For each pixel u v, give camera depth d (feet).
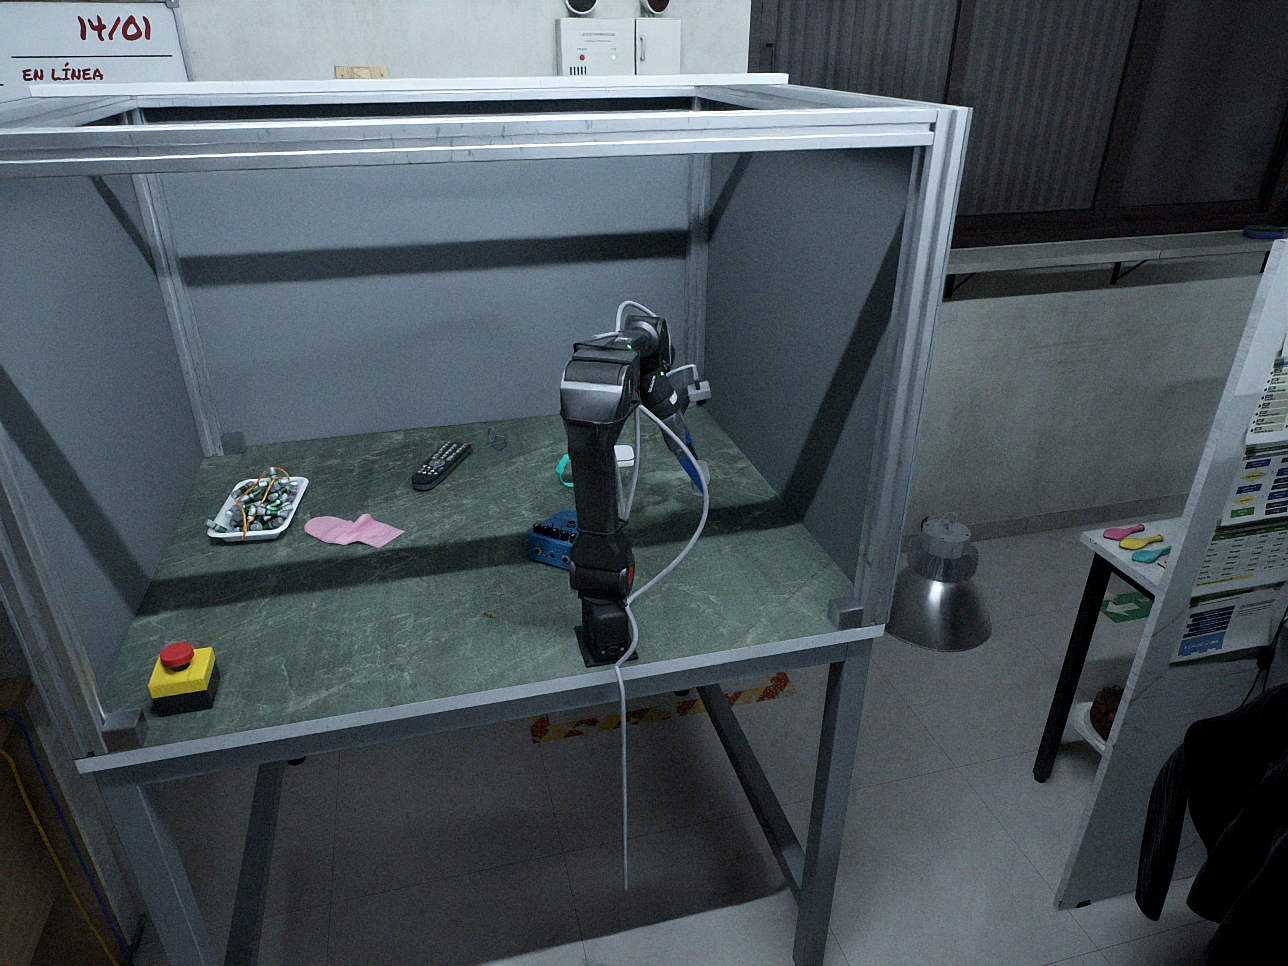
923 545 8.842
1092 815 5.709
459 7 6.726
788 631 4.302
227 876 6.441
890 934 6.012
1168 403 10.446
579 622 4.373
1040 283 9.215
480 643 4.225
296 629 4.328
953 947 5.926
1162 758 5.617
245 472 5.877
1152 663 5.141
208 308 5.776
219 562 4.878
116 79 6.348
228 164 2.731
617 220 6.189
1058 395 9.961
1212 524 4.723
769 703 8.082
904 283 3.609
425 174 5.737
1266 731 4.055
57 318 3.918
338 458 6.066
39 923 4.962
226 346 5.913
